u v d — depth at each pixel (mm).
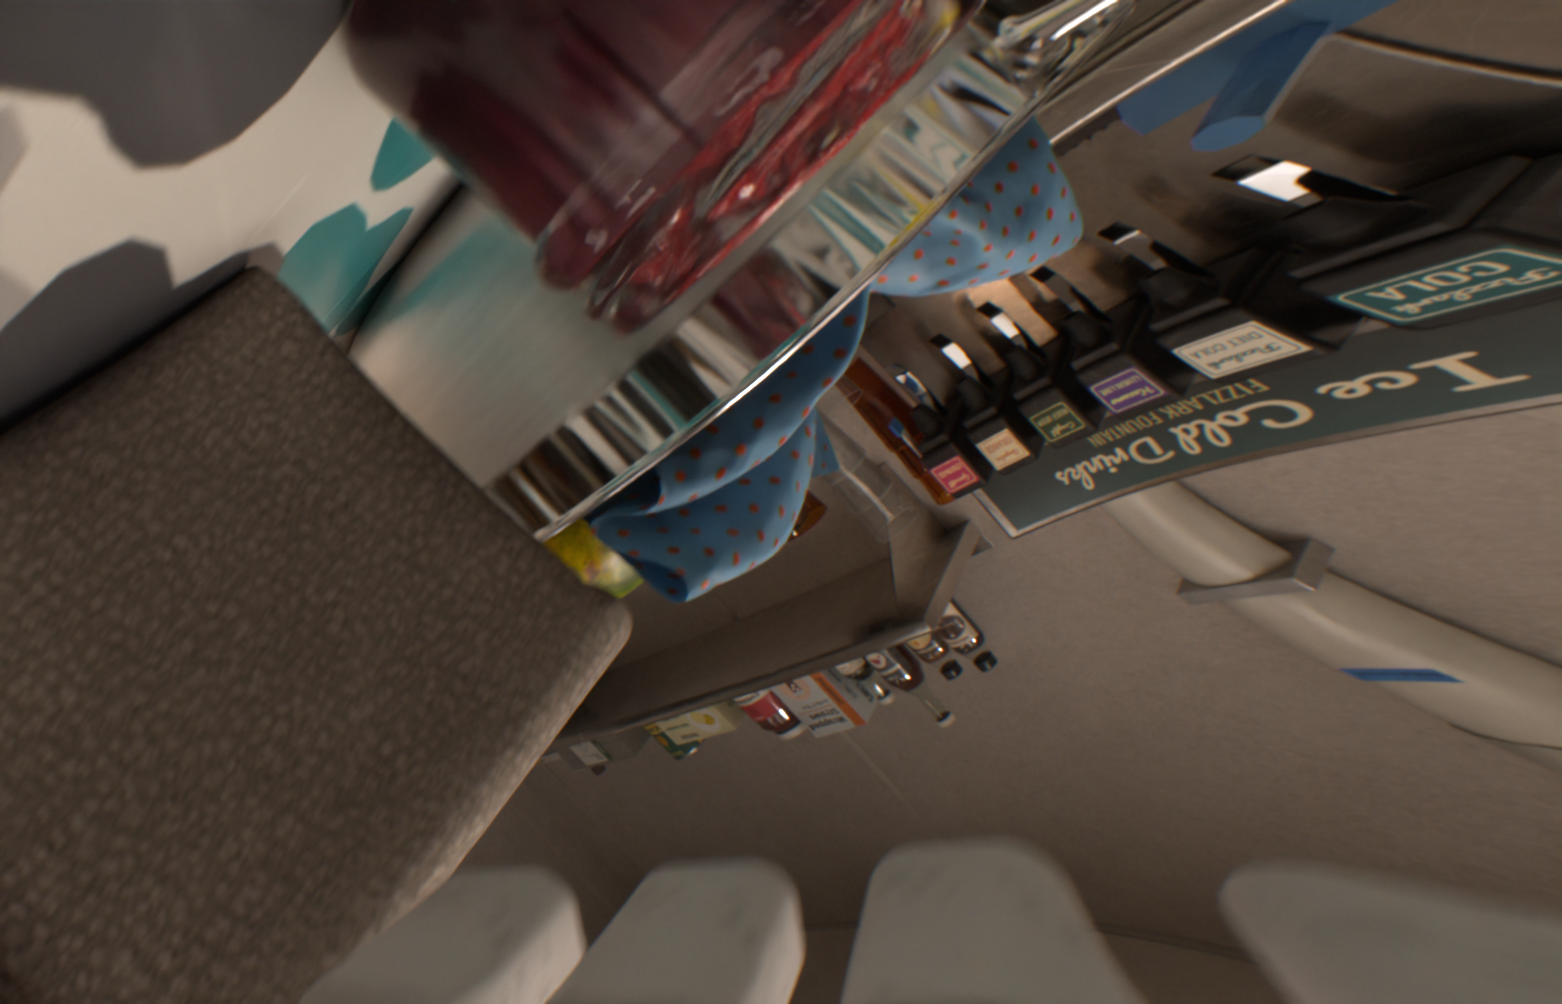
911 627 1648
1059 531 1639
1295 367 1125
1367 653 1407
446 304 275
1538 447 1300
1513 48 1022
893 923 62
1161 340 1092
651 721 2332
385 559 167
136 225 136
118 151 116
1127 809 1871
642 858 3321
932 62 224
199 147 132
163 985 128
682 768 2864
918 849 73
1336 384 1121
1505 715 1398
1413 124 1038
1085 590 1664
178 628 149
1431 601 1427
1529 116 1022
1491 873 1637
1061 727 1858
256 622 154
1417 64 1020
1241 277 1075
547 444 272
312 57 135
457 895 90
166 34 104
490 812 157
